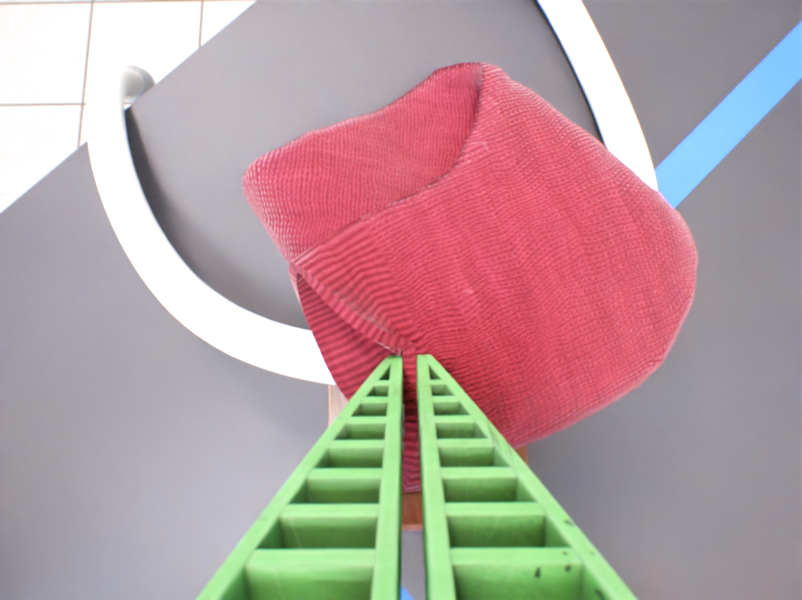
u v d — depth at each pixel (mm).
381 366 172
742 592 267
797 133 307
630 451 279
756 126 308
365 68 317
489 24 321
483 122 197
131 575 272
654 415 281
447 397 147
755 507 273
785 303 290
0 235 303
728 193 301
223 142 311
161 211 304
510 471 109
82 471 281
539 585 84
